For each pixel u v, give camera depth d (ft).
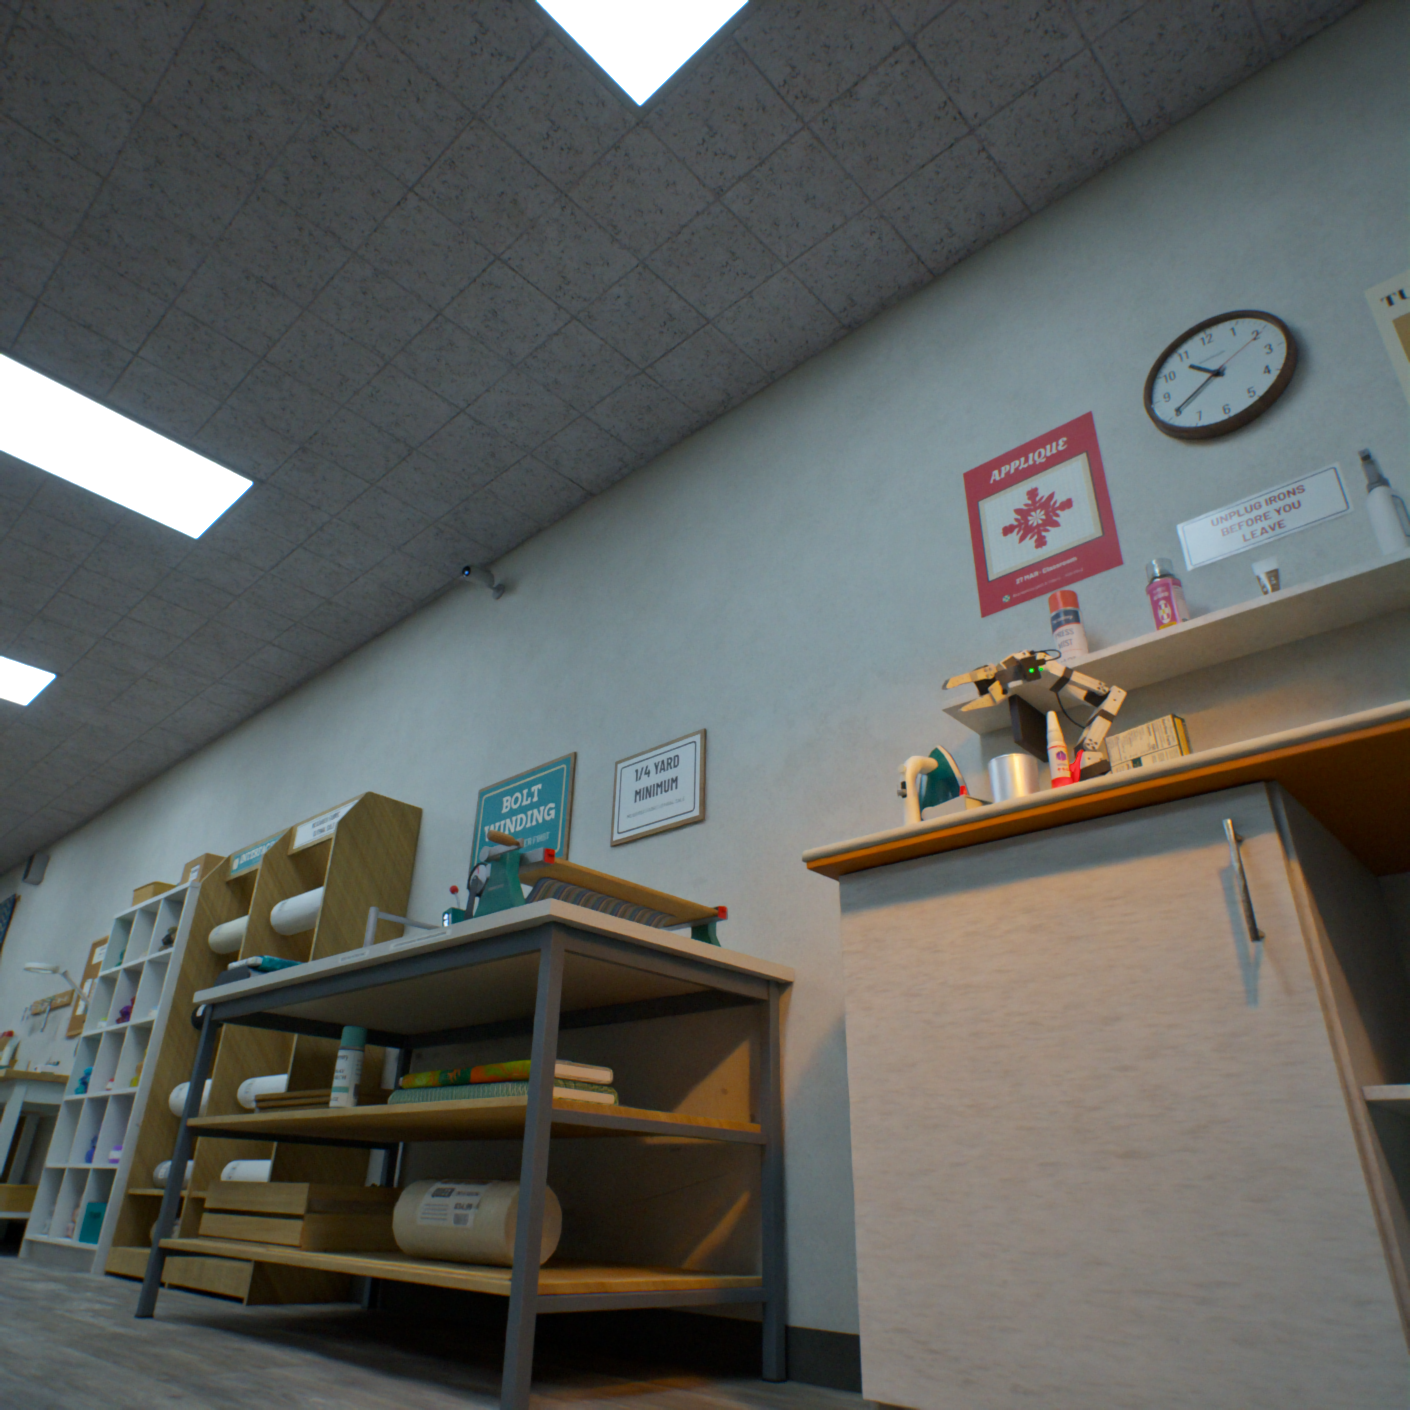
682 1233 7.894
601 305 10.072
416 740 13.972
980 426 8.579
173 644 16.679
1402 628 5.770
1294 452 6.569
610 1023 9.118
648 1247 8.084
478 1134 8.972
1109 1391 3.917
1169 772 4.405
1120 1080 4.276
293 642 16.470
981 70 7.871
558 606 12.501
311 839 13.366
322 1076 11.171
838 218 9.090
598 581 12.042
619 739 10.674
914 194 8.848
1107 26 7.549
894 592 8.625
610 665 11.262
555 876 7.241
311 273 9.844
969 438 8.621
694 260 9.548
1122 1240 4.064
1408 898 5.285
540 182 8.875
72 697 18.648
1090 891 4.646
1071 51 7.721
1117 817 4.676
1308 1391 3.499
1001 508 8.113
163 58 8.019
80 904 22.965
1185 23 7.512
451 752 13.153
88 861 23.727
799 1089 7.585
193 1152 13.658
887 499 9.069
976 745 7.520
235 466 12.521
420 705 14.254
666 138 8.466
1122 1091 4.255
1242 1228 3.794
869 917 5.457
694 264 9.588
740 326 10.242
